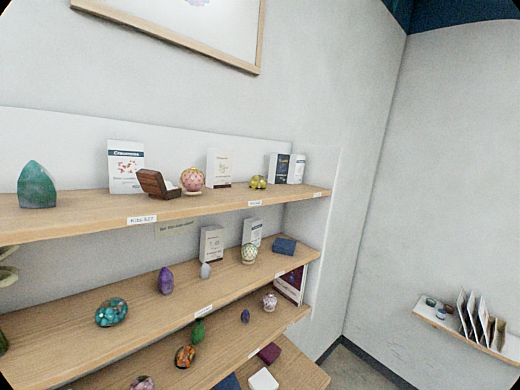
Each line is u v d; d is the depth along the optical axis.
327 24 1.080
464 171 1.535
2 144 0.468
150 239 0.725
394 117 1.809
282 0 0.875
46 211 0.415
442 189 1.627
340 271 1.921
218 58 0.732
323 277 1.718
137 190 0.590
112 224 0.418
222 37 0.731
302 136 1.150
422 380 1.813
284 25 0.909
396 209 1.849
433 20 1.588
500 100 1.383
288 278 1.099
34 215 0.393
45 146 0.515
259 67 0.848
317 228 1.021
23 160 0.496
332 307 1.981
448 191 1.604
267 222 1.099
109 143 0.534
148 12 0.585
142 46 0.606
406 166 1.775
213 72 0.753
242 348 0.834
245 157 0.909
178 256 0.808
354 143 1.552
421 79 1.667
